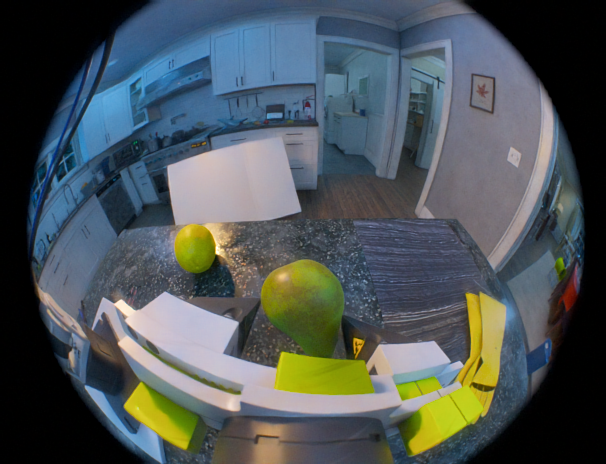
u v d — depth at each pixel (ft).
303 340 0.359
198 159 4.262
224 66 4.188
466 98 2.382
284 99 6.249
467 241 1.016
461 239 1.036
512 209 1.926
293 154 6.295
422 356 0.197
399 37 3.539
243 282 0.837
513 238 1.911
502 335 0.388
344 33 3.905
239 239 1.071
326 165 10.082
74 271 2.052
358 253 0.977
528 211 1.397
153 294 0.723
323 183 8.209
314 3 2.391
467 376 0.333
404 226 1.145
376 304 0.737
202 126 6.237
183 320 0.178
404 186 8.297
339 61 12.096
